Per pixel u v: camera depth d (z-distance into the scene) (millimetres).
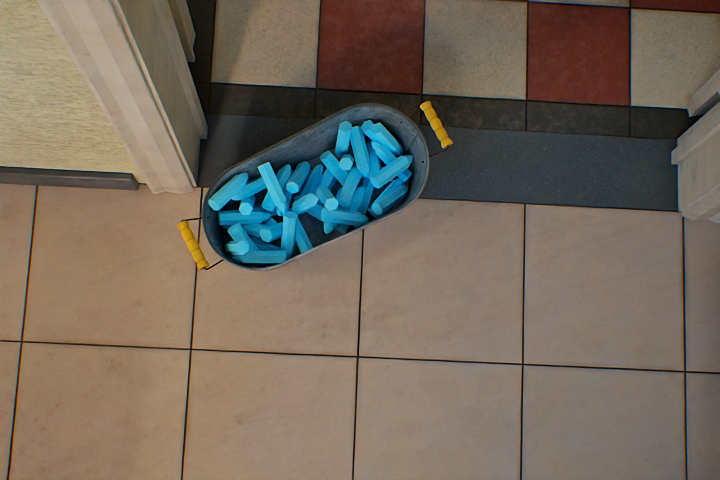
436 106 2071
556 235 2037
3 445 1914
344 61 2077
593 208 2050
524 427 1968
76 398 1936
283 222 1925
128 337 1961
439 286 2007
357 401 1961
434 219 2030
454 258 2018
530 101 2086
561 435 1969
